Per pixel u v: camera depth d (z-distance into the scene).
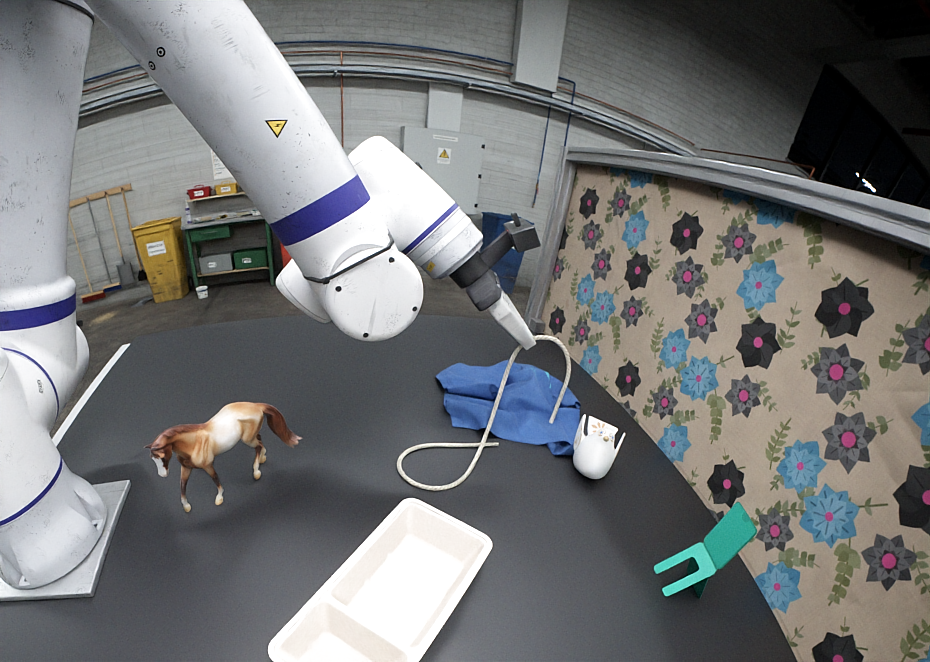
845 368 0.224
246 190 0.250
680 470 0.609
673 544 0.499
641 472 0.603
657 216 0.456
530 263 4.156
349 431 0.657
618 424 0.700
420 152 2.972
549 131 2.594
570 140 2.628
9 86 0.141
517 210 3.556
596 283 0.717
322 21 1.747
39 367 0.394
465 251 0.374
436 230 0.361
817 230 0.183
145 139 2.689
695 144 2.118
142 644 0.429
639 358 0.657
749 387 0.404
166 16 0.101
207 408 0.724
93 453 0.660
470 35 1.770
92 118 2.312
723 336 0.425
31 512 0.408
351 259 0.289
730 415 0.459
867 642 0.236
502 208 3.563
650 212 0.468
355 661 0.413
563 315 0.889
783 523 0.384
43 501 0.417
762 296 0.318
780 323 0.305
